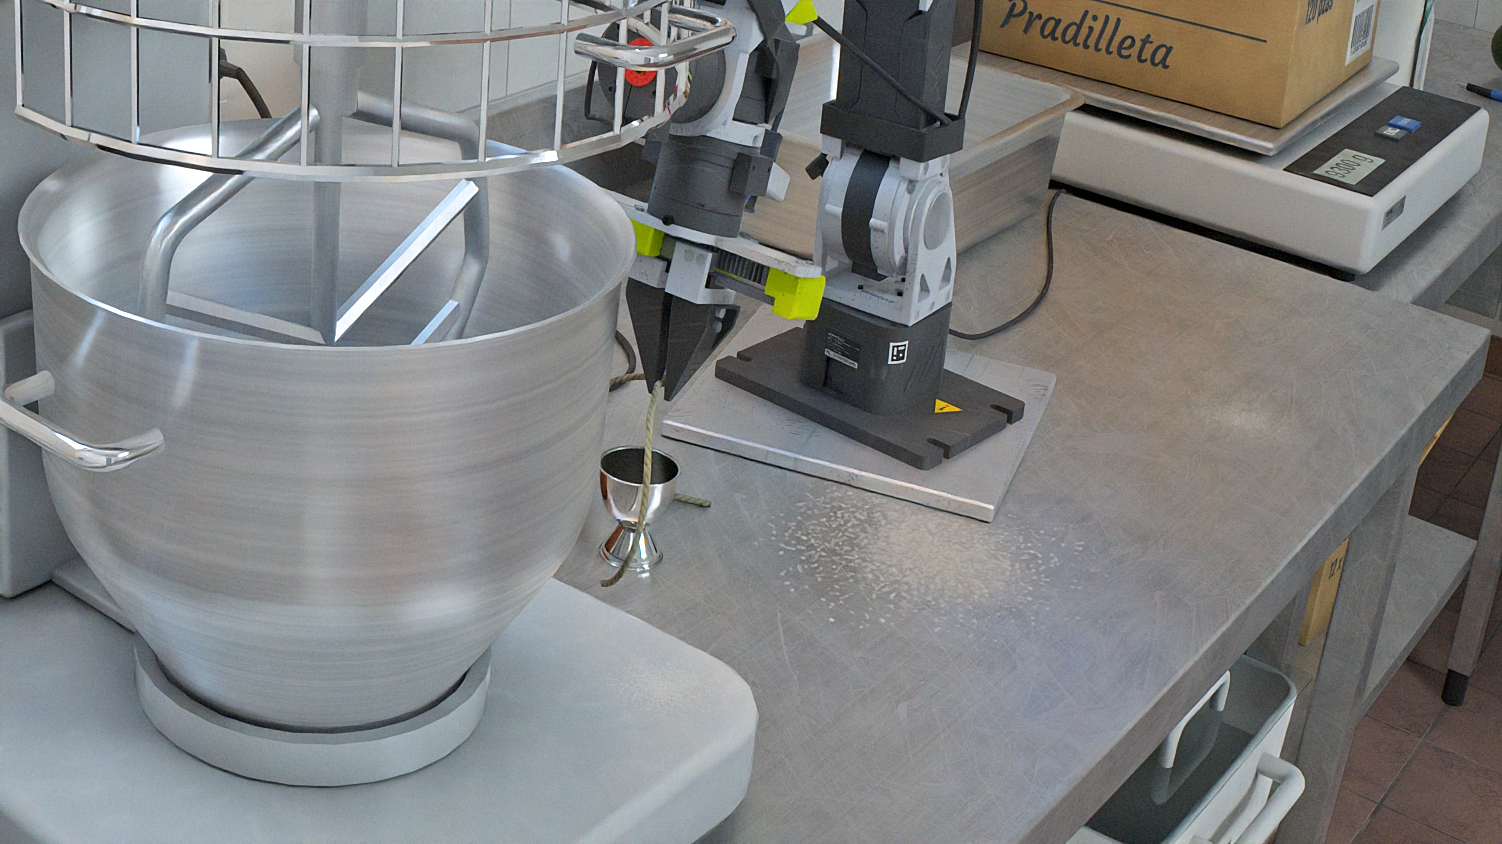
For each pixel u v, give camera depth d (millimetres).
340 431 799
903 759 1012
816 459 1289
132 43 753
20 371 1019
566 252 957
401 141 1018
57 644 1022
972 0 2147
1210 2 1746
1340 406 1357
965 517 1237
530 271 985
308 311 1057
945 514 1242
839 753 1020
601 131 1740
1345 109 1854
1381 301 1526
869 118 1278
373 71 1559
